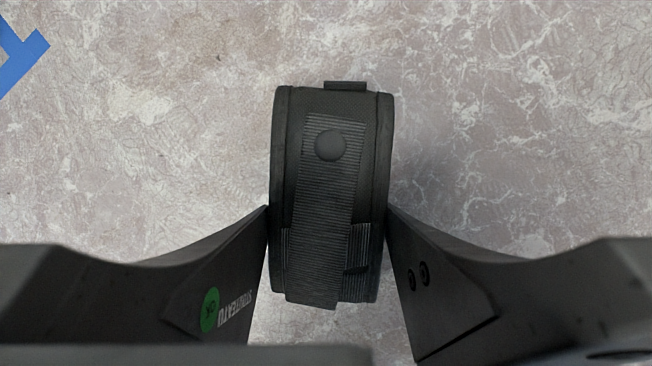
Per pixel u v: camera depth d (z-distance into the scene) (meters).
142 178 0.175
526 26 0.144
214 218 0.175
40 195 0.183
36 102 0.174
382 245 0.139
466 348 0.071
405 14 0.148
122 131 0.172
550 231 0.158
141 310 0.052
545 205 0.156
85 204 0.181
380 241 0.138
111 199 0.179
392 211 0.129
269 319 0.181
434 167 0.158
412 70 0.152
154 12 0.160
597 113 0.147
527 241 0.160
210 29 0.158
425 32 0.149
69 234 0.185
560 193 0.154
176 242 0.179
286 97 0.136
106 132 0.173
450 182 0.159
